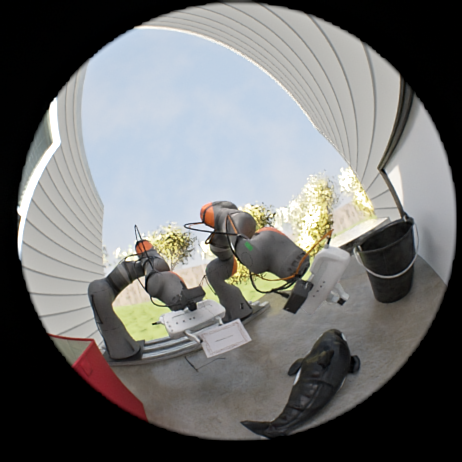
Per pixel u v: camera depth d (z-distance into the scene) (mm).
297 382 92
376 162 441
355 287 422
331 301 196
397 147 125
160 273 373
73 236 546
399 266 142
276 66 427
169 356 314
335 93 291
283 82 707
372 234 372
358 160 800
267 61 406
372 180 709
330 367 84
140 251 542
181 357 328
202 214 594
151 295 318
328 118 727
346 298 166
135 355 225
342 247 777
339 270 181
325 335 205
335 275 188
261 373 196
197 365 275
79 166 560
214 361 304
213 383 168
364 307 248
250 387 139
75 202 597
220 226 527
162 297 328
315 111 863
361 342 116
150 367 199
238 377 195
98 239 1245
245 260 335
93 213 1113
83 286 526
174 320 242
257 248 308
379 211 890
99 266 1099
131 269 506
